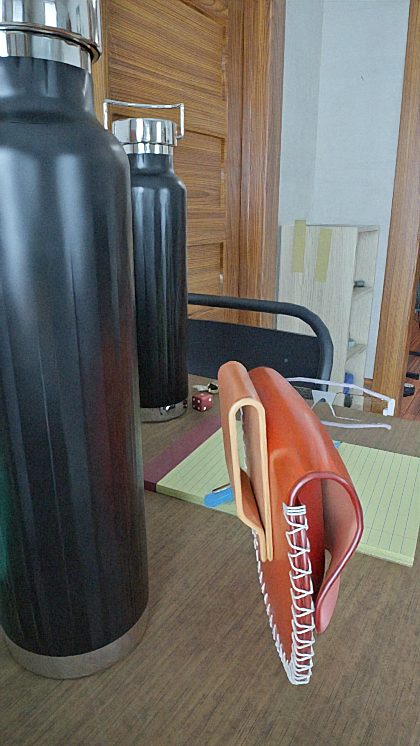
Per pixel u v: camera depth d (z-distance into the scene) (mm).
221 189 1689
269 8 1551
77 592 194
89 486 183
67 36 146
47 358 162
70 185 149
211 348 915
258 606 254
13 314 155
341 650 226
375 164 2002
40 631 199
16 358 160
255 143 1705
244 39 1609
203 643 231
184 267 446
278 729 190
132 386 193
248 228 1804
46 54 145
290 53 1756
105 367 175
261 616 247
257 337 859
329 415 492
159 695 205
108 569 199
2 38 140
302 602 165
